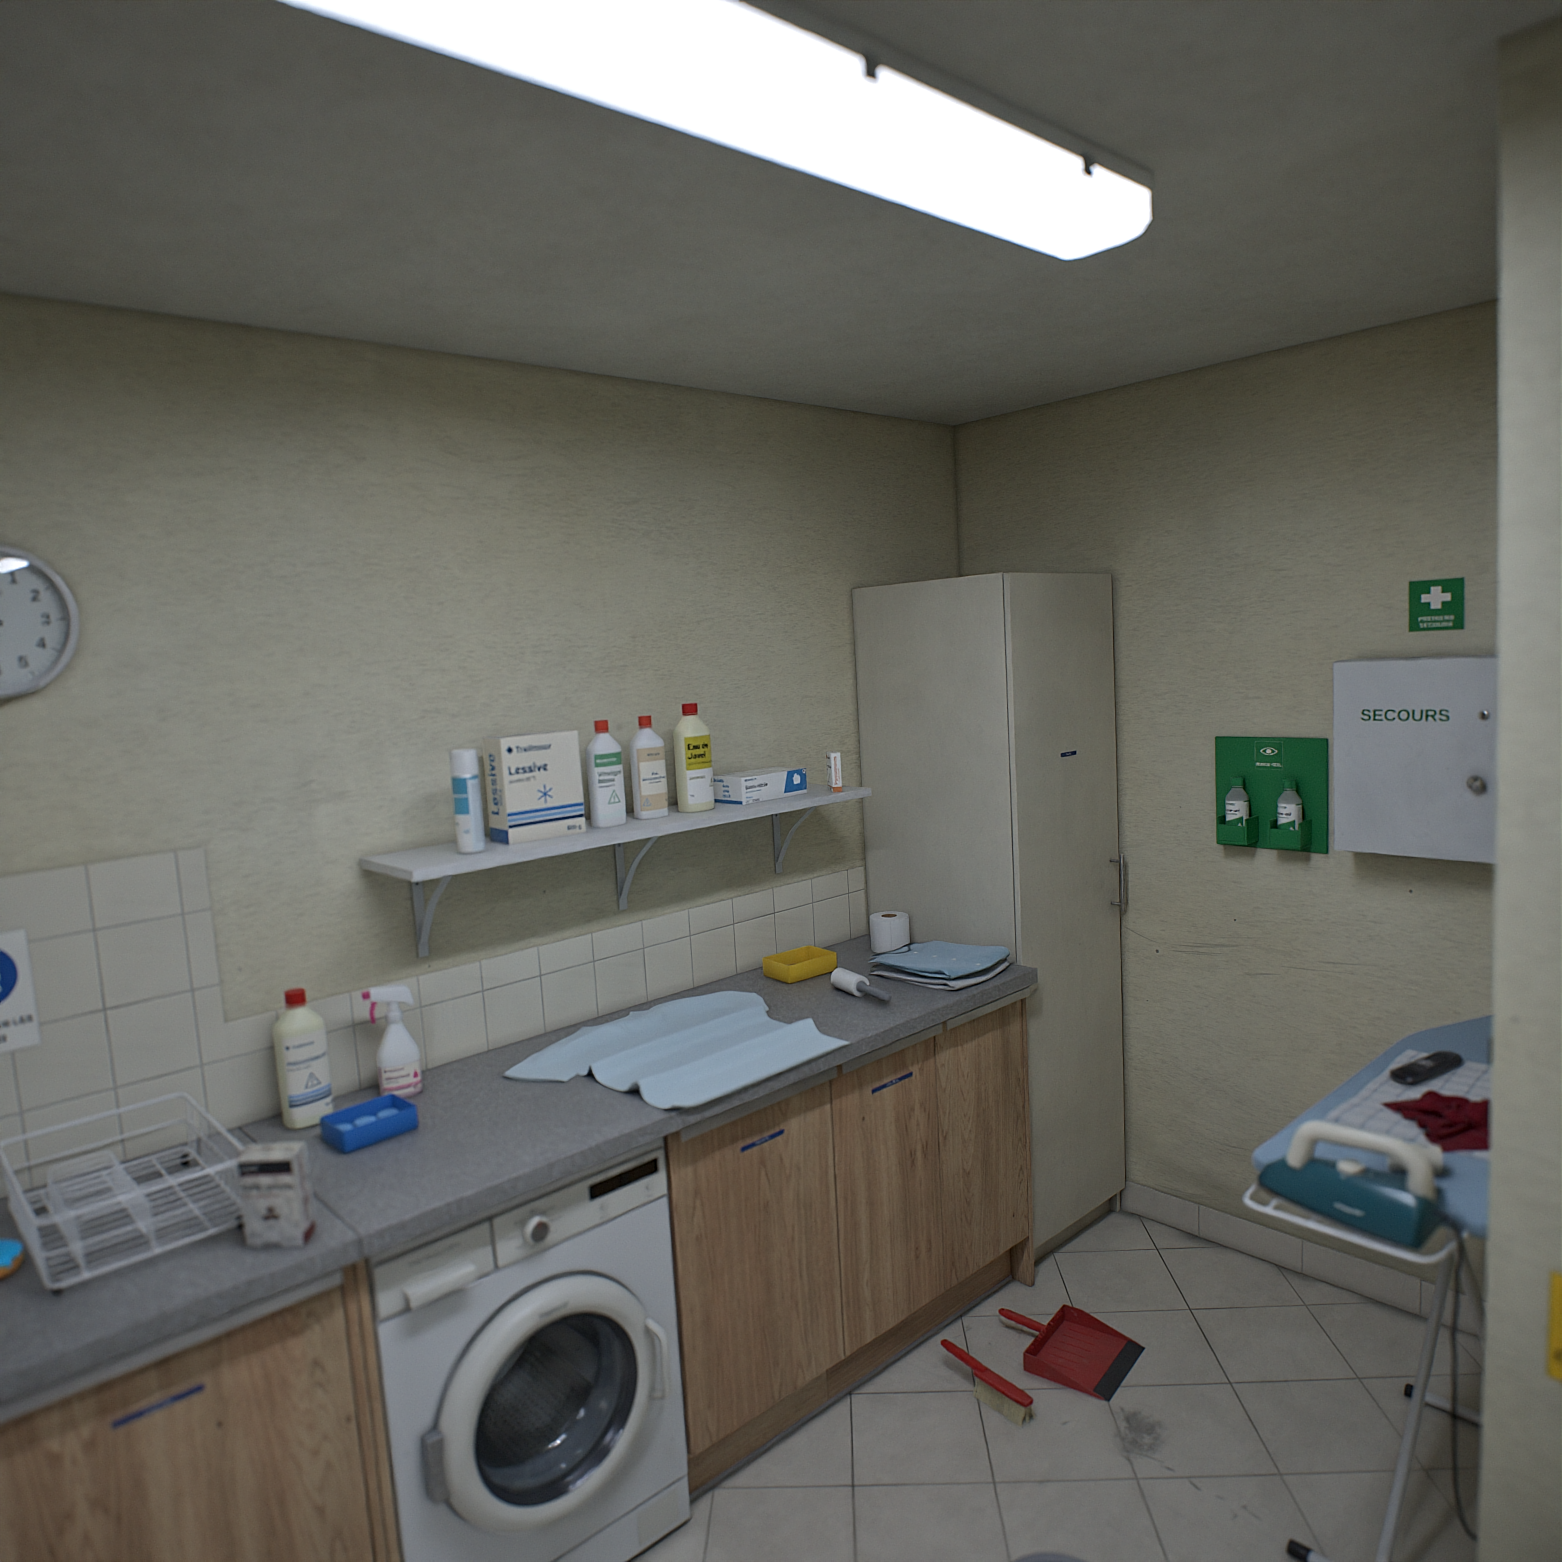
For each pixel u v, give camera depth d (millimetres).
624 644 2762
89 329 1963
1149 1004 3296
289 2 1124
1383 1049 2812
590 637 2695
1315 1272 2999
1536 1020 1419
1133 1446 2422
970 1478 2359
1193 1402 2549
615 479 2723
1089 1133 3257
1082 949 3188
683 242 1860
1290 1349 2714
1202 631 3042
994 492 3492
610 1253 2111
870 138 1319
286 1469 1705
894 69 1285
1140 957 3301
